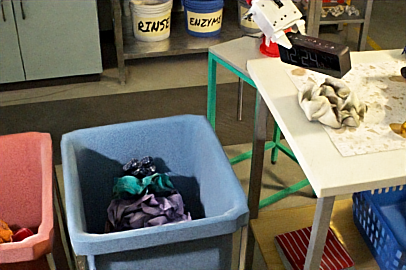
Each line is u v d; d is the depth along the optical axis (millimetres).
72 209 1285
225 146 2696
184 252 1339
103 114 2915
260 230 1838
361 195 1884
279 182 2473
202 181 1672
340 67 1193
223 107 2979
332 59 1197
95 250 1223
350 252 1751
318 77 1488
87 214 1681
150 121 1596
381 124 1302
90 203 1684
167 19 3172
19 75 3008
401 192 1921
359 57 1600
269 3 1270
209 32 3239
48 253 1231
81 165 1580
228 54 1956
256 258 2098
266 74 1503
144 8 3064
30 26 2853
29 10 2799
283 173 2526
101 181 1656
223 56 1943
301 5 3772
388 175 1146
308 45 1237
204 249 1350
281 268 1699
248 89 3139
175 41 3210
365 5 3377
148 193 1725
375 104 1377
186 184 1745
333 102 1331
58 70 3043
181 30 3339
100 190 1673
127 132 1582
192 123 1608
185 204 1798
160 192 1735
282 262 1720
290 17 1276
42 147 1501
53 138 2732
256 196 1822
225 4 3657
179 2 3583
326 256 1667
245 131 2794
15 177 1588
